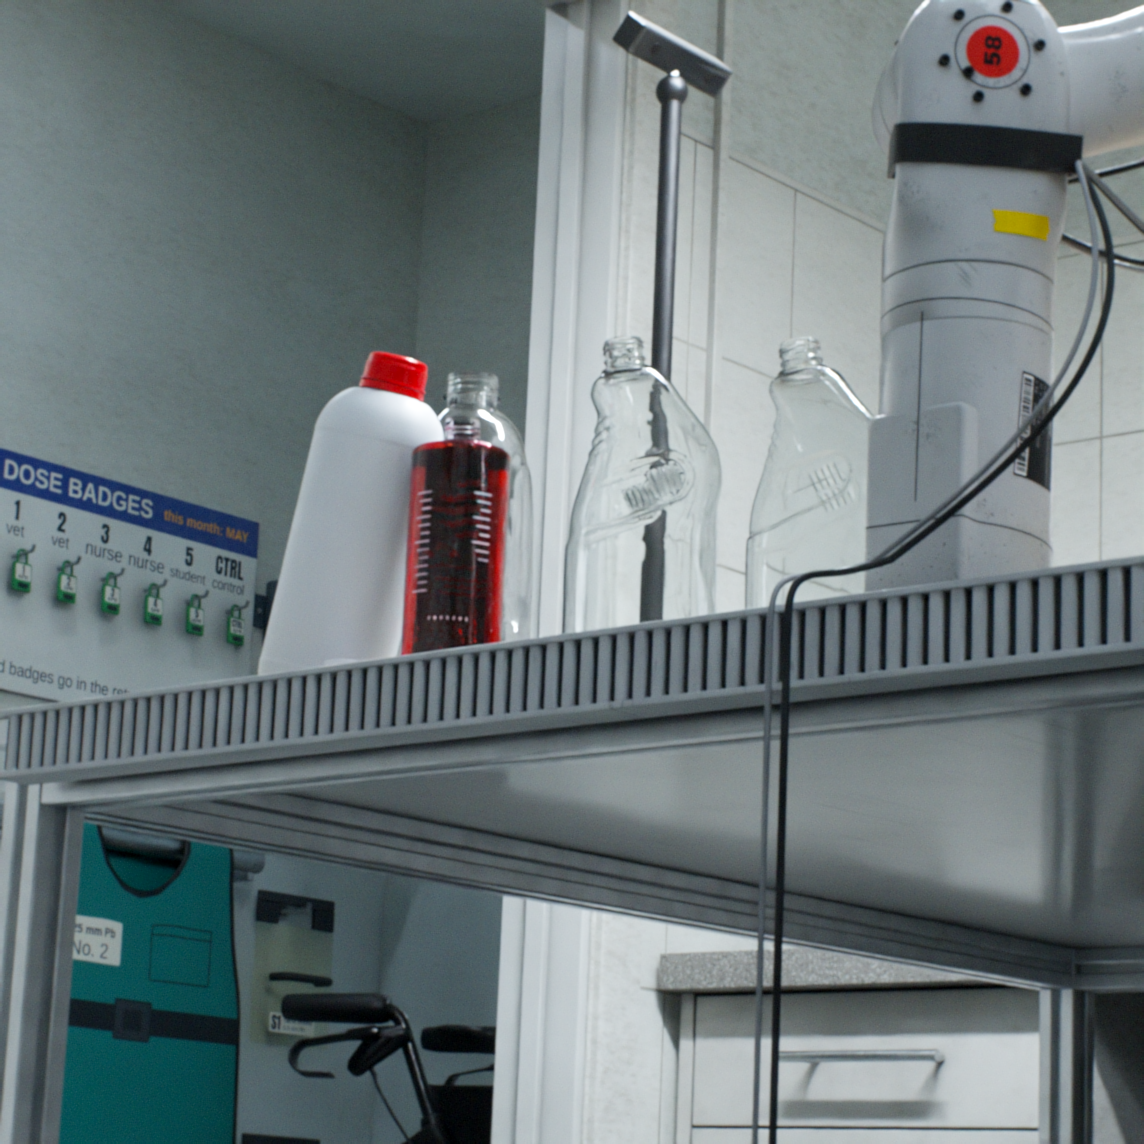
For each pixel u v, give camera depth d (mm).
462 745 1715
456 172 5320
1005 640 1431
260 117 5070
